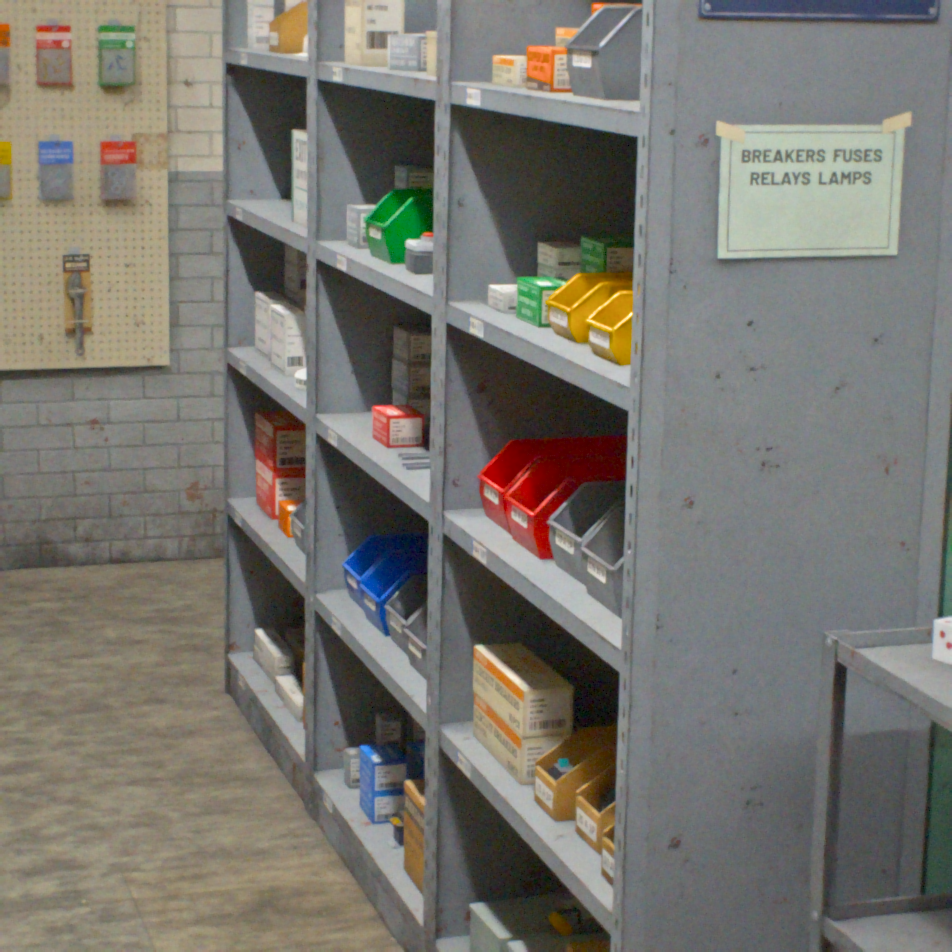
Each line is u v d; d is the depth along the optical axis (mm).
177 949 4239
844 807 3199
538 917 3941
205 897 4482
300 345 5196
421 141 4705
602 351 3238
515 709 3686
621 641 3078
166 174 6810
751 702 3120
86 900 4457
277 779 5154
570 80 3337
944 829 3253
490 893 4077
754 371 3020
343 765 4936
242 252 5574
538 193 3836
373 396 4786
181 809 4956
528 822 3512
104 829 4831
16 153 6667
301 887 4540
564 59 3421
